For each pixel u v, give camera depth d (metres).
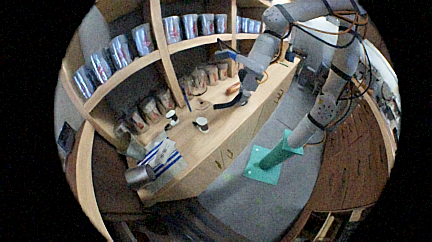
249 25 0.445
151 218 0.144
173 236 0.121
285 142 0.469
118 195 0.090
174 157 0.275
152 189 0.191
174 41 0.241
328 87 0.228
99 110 0.155
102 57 0.082
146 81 0.378
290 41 1.474
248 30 0.444
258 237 0.370
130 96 0.338
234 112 0.402
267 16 0.153
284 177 0.771
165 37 0.219
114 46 0.098
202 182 0.488
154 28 0.160
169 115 0.324
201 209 0.494
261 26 0.505
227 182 0.789
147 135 0.324
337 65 0.143
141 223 0.103
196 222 0.293
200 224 0.295
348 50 0.081
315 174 0.708
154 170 0.236
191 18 0.222
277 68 0.743
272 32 0.206
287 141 0.470
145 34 0.154
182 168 0.253
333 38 0.845
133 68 0.184
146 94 0.343
